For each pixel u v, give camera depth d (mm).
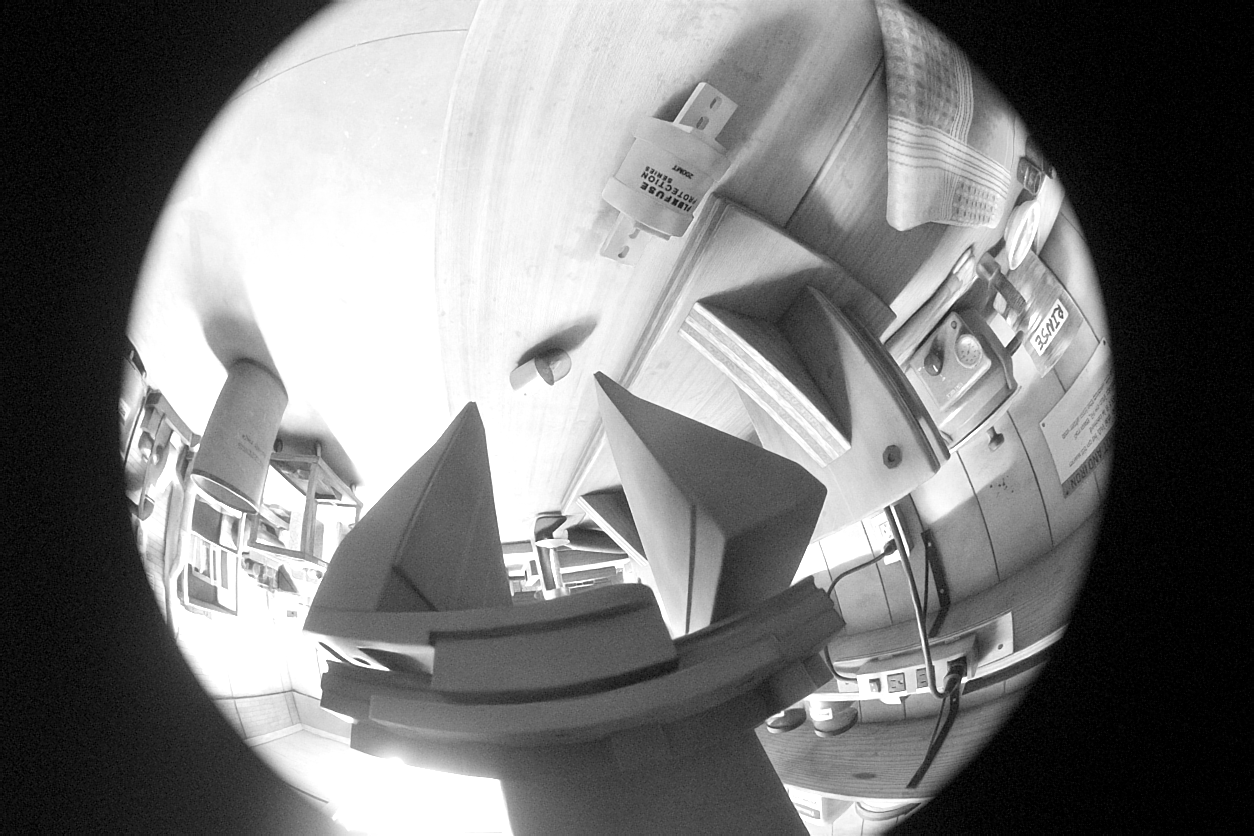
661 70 53
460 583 56
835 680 301
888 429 83
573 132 69
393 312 954
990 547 212
